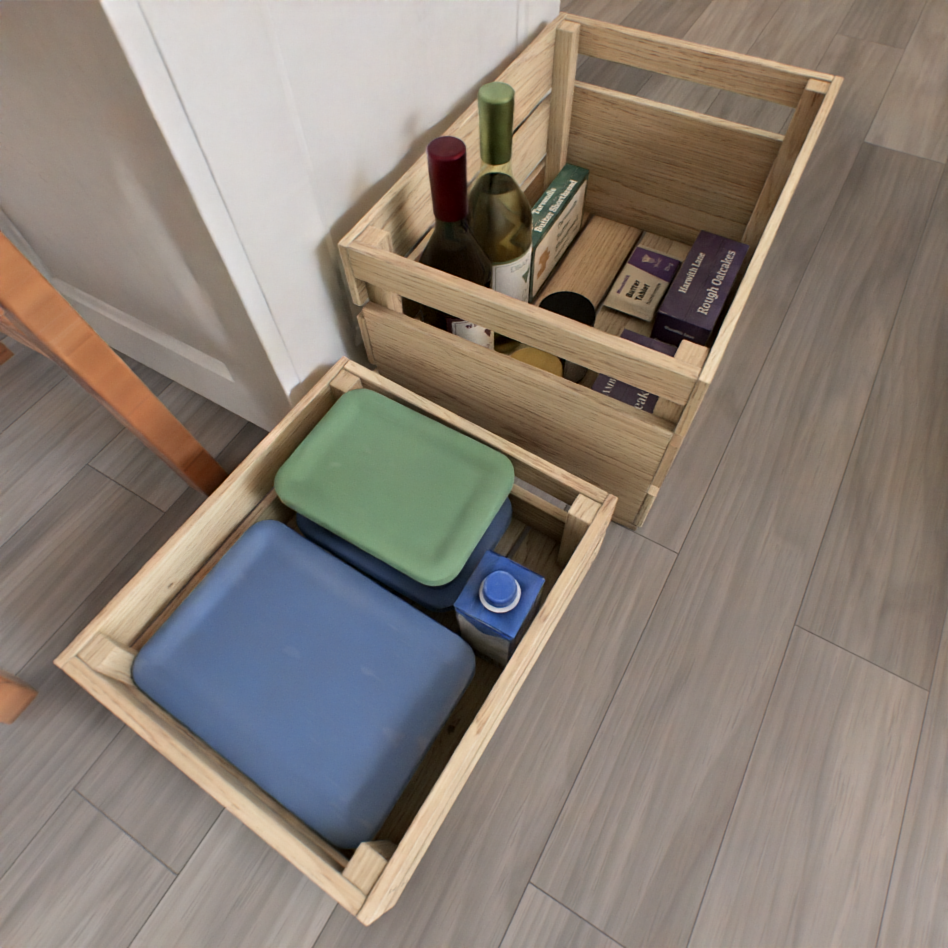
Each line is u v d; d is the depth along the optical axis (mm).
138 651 532
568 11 1222
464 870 500
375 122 552
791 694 564
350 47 486
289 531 545
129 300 651
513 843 509
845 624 595
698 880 494
